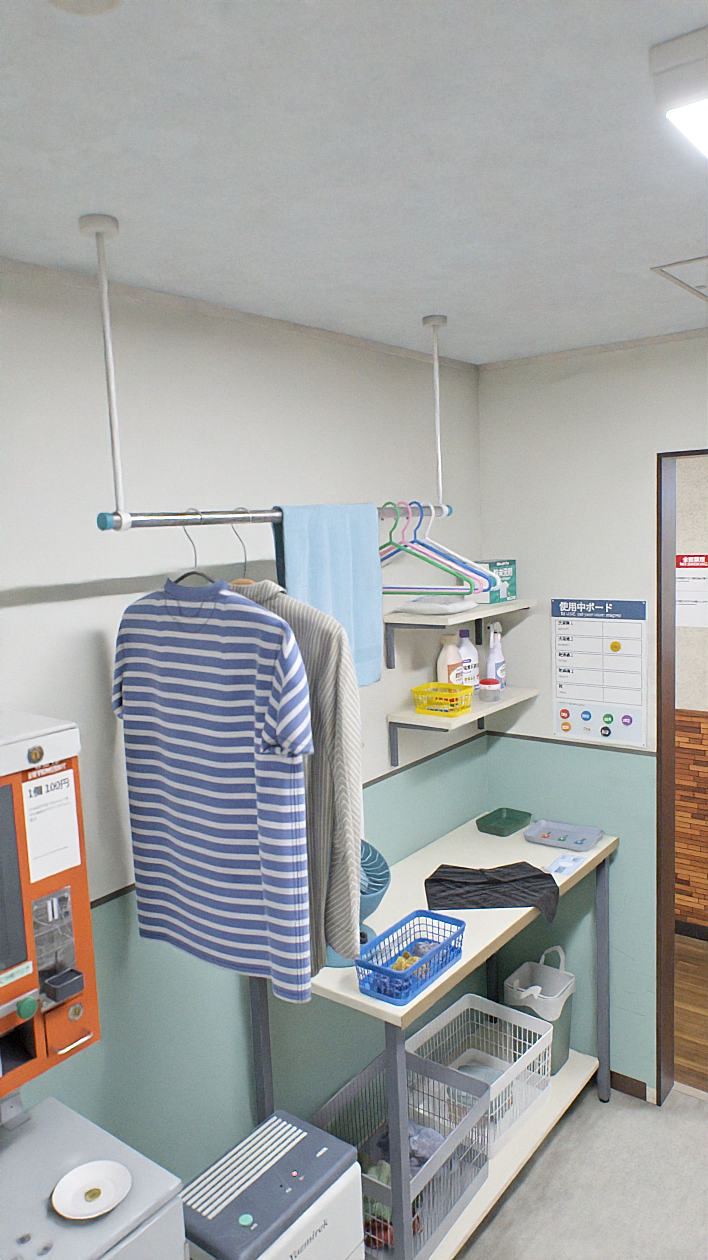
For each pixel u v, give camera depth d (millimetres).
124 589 1739
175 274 1648
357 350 2296
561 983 2758
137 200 1270
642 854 2649
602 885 2651
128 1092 1800
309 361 2148
